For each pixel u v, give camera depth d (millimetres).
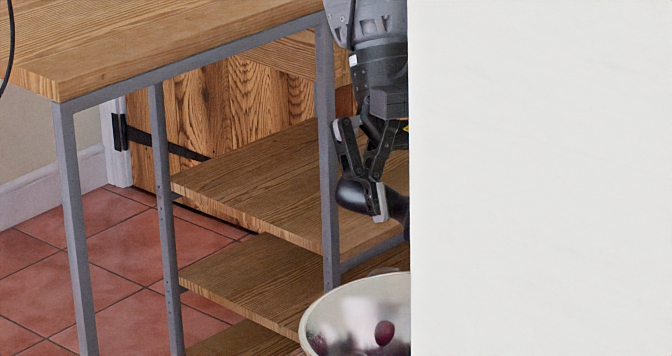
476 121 965
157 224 4061
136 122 4158
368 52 1503
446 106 977
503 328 1009
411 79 989
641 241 910
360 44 1516
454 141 983
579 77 901
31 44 2437
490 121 957
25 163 4075
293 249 3355
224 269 3281
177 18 2525
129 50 2394
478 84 954
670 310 912
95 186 4270
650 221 901
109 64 2346
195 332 3549
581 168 922
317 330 1637
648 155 886
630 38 867
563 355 982
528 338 997
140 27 2491
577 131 915
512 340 1007
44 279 3802
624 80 880
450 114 977
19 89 3995
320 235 2926
